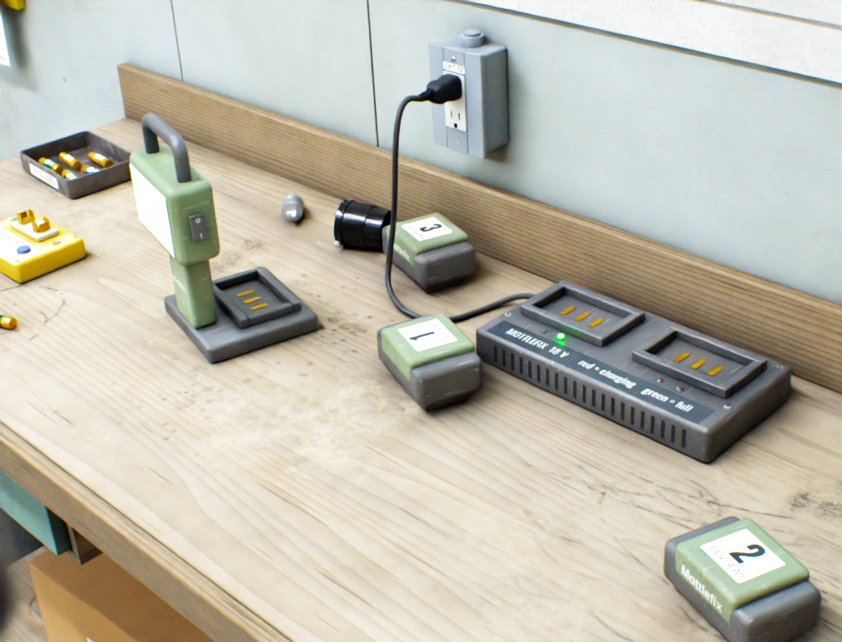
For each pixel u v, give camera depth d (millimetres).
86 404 1341
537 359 1305
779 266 1303
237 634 1049
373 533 1130
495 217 1554
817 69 1178
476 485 1184
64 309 1530
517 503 1157
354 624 1030
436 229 1529
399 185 1664
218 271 1597
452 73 1466
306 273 1579
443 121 1510
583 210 1473
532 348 1316
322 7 1671
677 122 1327
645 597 1039
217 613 1062
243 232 1693
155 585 1138
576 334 1329
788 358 1313
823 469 1176
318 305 1505
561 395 1299
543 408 1290
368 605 1049
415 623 1027
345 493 1184
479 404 1303
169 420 1306
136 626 1738
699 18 1250
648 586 1051
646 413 1220
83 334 1474
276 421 1295
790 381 1266
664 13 1278
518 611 1033
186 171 1306
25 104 2417
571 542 1105
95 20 2107
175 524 1155
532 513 1143
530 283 1526
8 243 1631
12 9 2309
